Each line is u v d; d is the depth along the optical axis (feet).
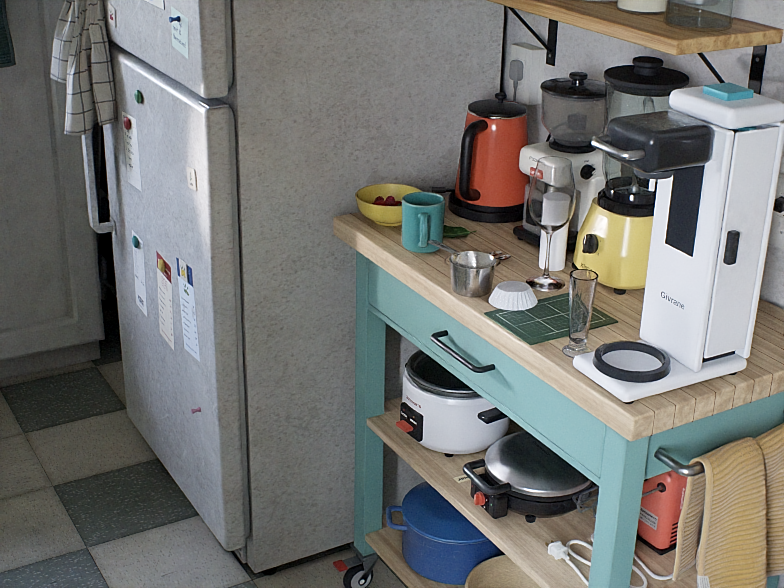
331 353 8.441
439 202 7.222
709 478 5.616
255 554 8.772
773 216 6.383
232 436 8.264
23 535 9.372
